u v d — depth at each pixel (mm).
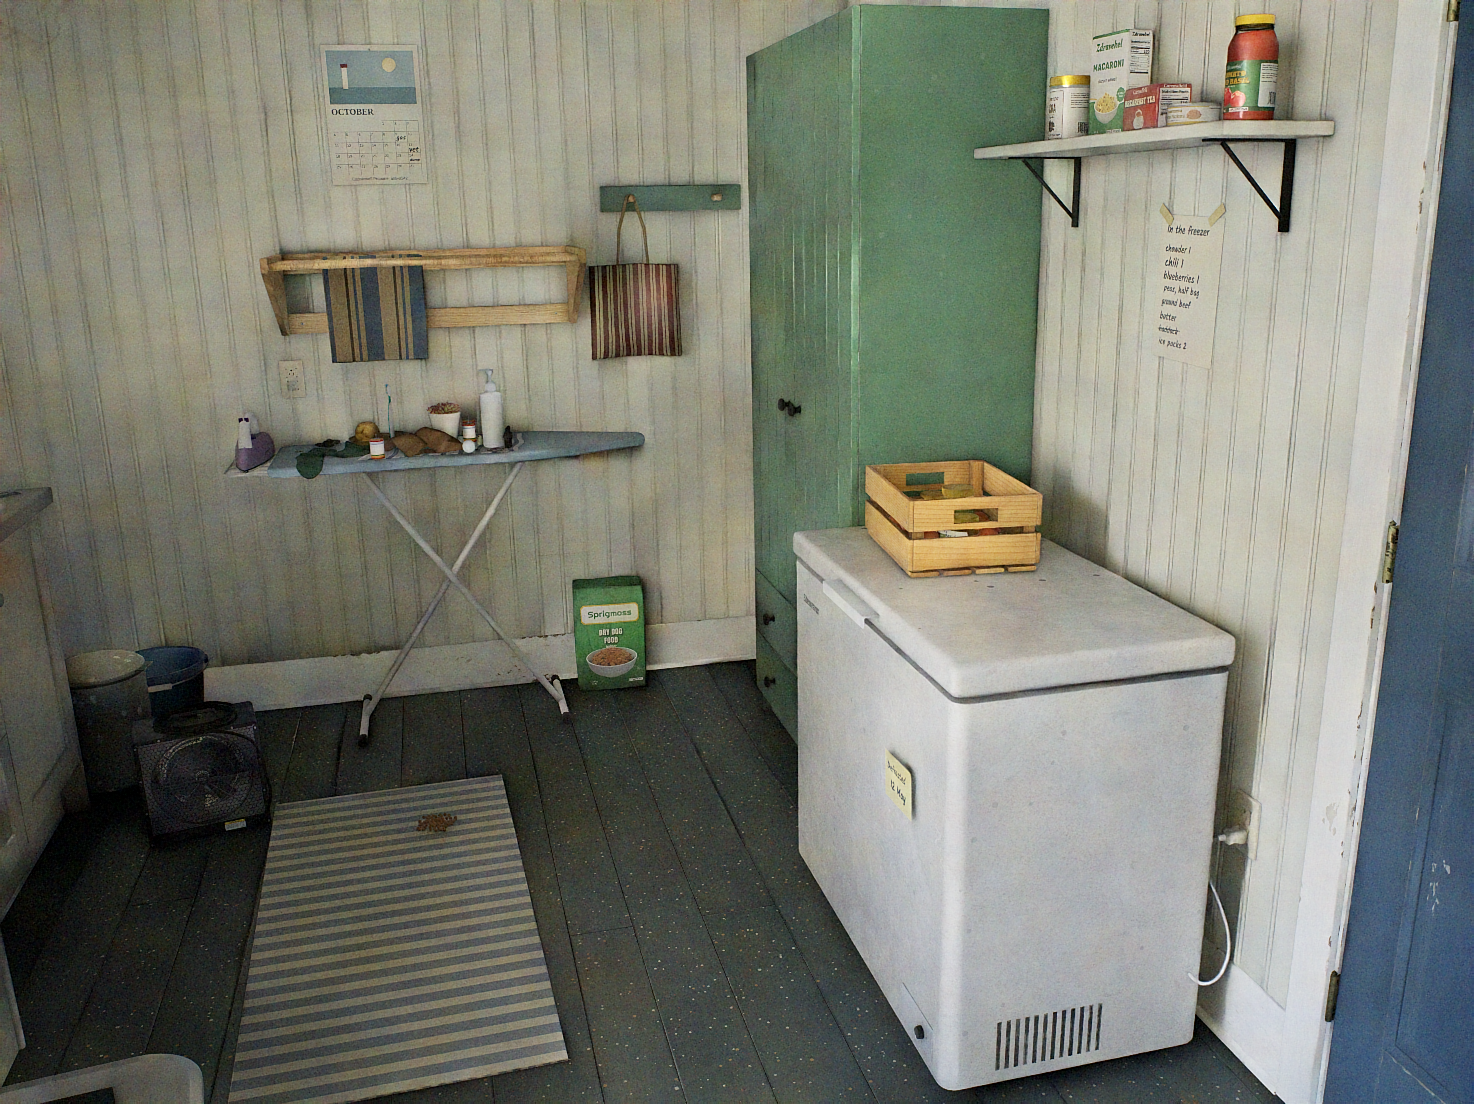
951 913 2094
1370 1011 1985
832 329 2922
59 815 3324
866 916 2527
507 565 4155
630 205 3934
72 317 3641
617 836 3197
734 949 2697
